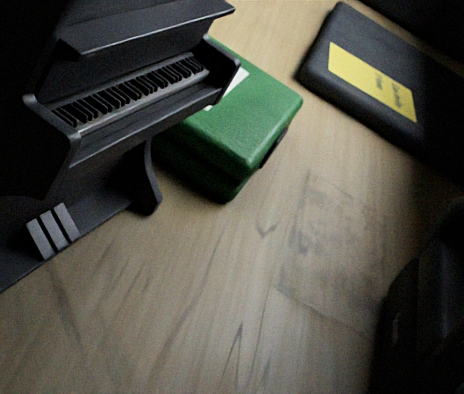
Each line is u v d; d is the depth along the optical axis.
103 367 0.234
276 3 0.638
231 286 0.299
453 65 0.794
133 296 0.266
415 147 0.513
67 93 0.209
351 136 0.488
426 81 0.631
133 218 0.302
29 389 0.213
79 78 0.210
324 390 0.278
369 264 0.369
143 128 0.232
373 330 0.326
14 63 0.187
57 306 0.244
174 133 0.338
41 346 0.227
